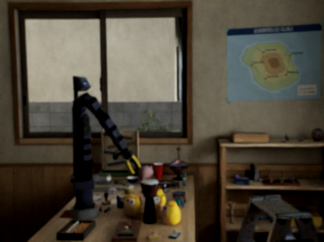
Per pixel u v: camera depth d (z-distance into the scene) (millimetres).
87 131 2397
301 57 3432
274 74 3455
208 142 3531
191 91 3501
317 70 3431
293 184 3256
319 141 3311
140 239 2073
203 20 3464
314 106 3454
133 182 3288
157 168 3385
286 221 2383
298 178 3499
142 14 3527
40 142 3616
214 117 3513
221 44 3467
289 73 3447
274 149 3498
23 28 3636
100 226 2275
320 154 3477
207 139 3529
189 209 2563
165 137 3586
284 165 3486
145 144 3559
